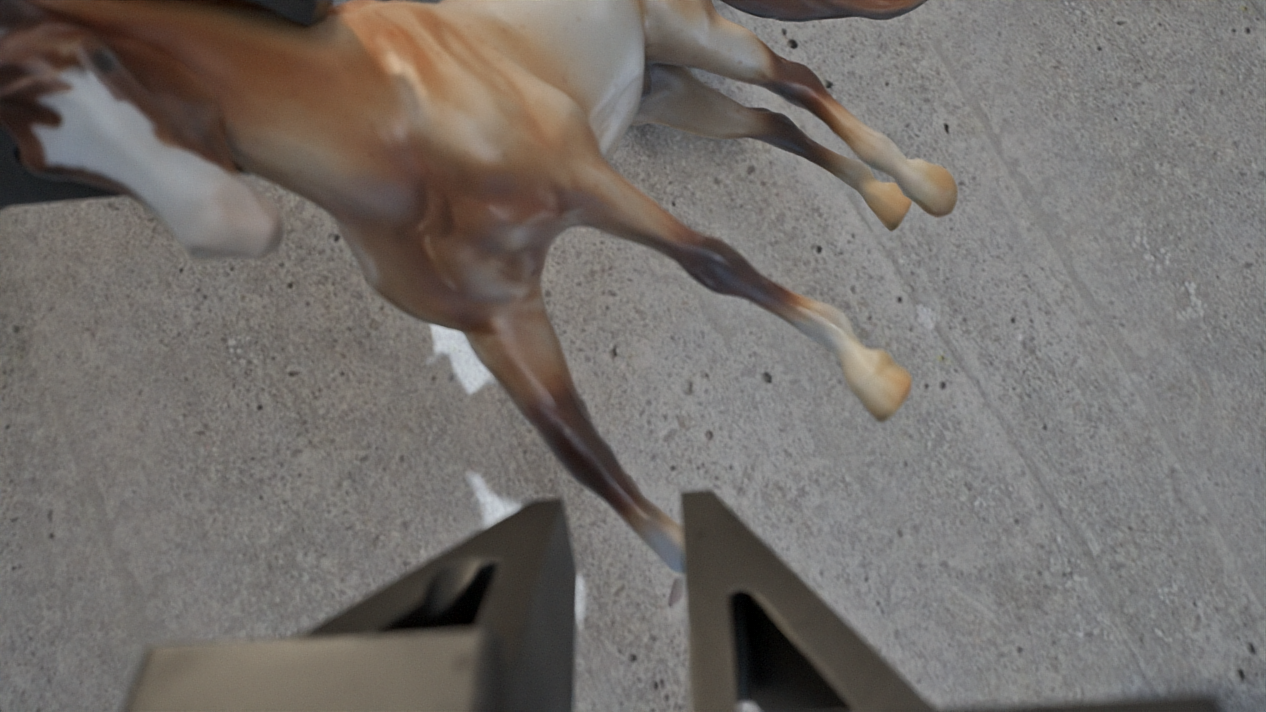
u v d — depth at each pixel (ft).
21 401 1.142
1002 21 1.342
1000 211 1.276
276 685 0.273
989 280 1.252
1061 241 1.271
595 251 1.229
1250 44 1.359
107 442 1.138
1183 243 1.282
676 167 1.262
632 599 1.134
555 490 1.157
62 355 1.158
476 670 0.271
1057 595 1.165
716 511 0.414
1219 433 1.224
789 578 0.384
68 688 1.074
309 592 1.113
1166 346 1.247
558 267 1.221
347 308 1.192
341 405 1.165
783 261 1.241
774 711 0.415
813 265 1.242
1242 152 1.319
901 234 1.260
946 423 1.205
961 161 1.289
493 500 1.150
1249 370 1.246
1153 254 1.275
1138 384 1.233
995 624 1.153
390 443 1.158
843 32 1.322
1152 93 1.331
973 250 1.261
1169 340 1.249
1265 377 1.246
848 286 1.239
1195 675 1.153
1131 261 1.271
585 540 1.146
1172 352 1.245
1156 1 1.366
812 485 1.177
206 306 1.182
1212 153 1.315
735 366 1.206
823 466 1.184
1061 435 1.211
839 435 1.194
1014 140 1.301
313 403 1.163
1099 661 1.150
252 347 1.174
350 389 1.170
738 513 1.164
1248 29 1.365
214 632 1.097
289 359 1.174
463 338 1.193
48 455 1.130
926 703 0.338
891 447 1.194
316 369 1.173
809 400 1.201
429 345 1.188
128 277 1.184
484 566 0.374
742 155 1.271
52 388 1.148
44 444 1.133
